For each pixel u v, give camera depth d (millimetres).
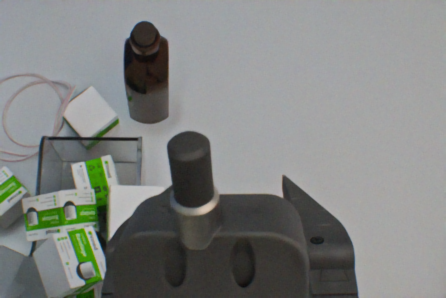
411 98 740
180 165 111
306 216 254
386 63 753
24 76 696
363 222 681
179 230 124
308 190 687
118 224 491
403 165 709
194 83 716
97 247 487
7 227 637
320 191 688
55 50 712
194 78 718
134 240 127
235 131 701
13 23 718
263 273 127
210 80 719
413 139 722
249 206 140
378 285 658
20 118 679
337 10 772
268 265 127
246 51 737
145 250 127
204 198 118
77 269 465
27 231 512
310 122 715
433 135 727
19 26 717
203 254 127
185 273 128
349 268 229
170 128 694
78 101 649
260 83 725
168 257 130
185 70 720
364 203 688
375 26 770
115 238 239
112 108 695
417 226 686
